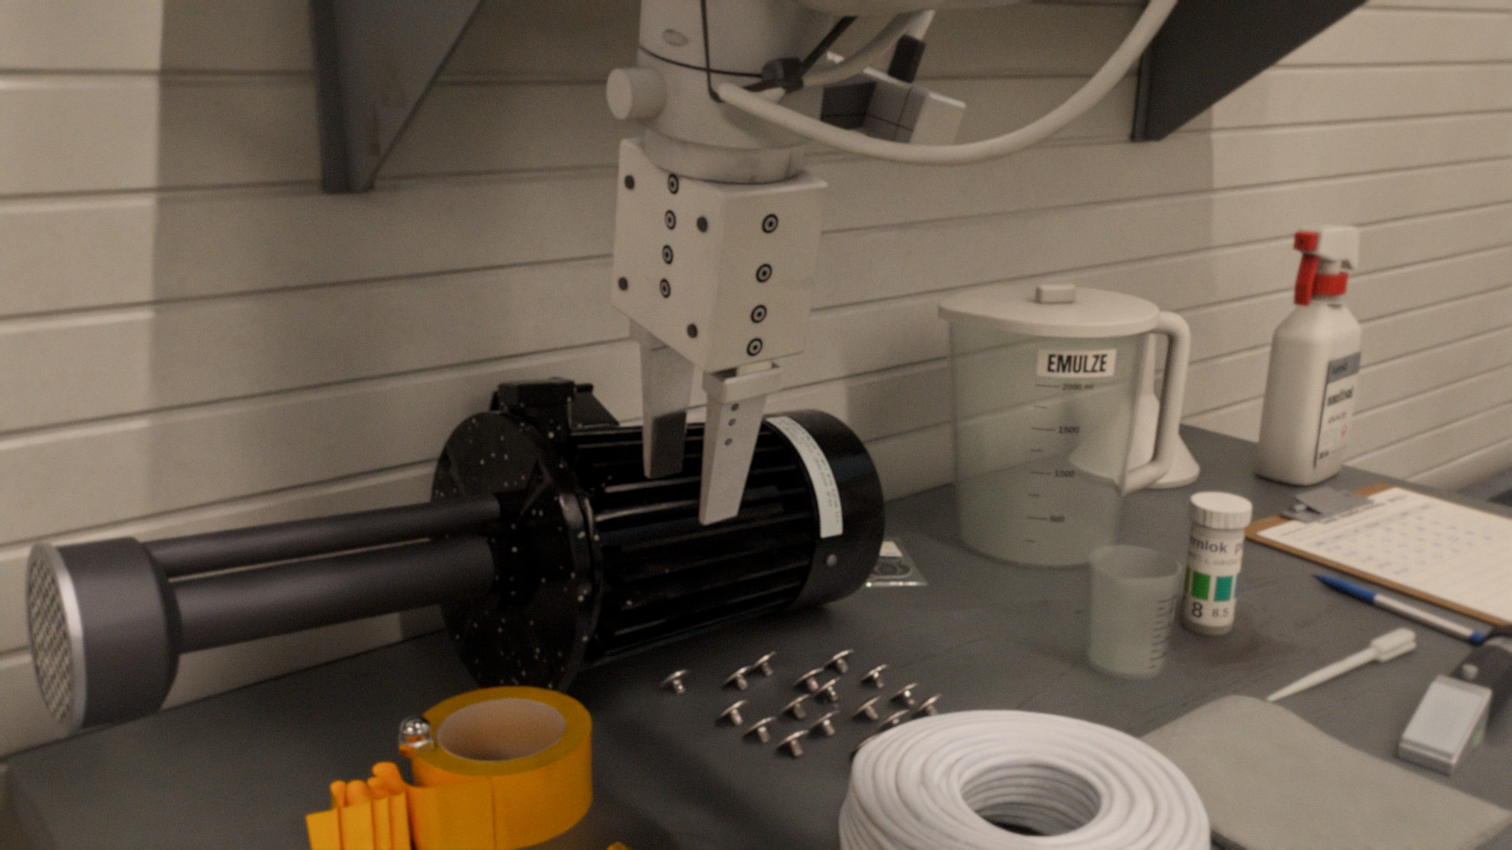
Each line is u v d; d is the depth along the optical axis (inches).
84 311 28.89
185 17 28.73
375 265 32.72
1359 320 66.22
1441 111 66.39
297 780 28.65
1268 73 55.90
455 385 34.89
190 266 29.97
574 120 35.31
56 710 25.43
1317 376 47.18
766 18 19.16
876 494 35.42
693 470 32.78
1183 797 24.57
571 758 26.68
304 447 32.66
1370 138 62.59
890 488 46.87
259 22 29.70
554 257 35.90
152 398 30.12
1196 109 49.23
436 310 34.04
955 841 23.10
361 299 32.69
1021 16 45.44
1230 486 48.43
